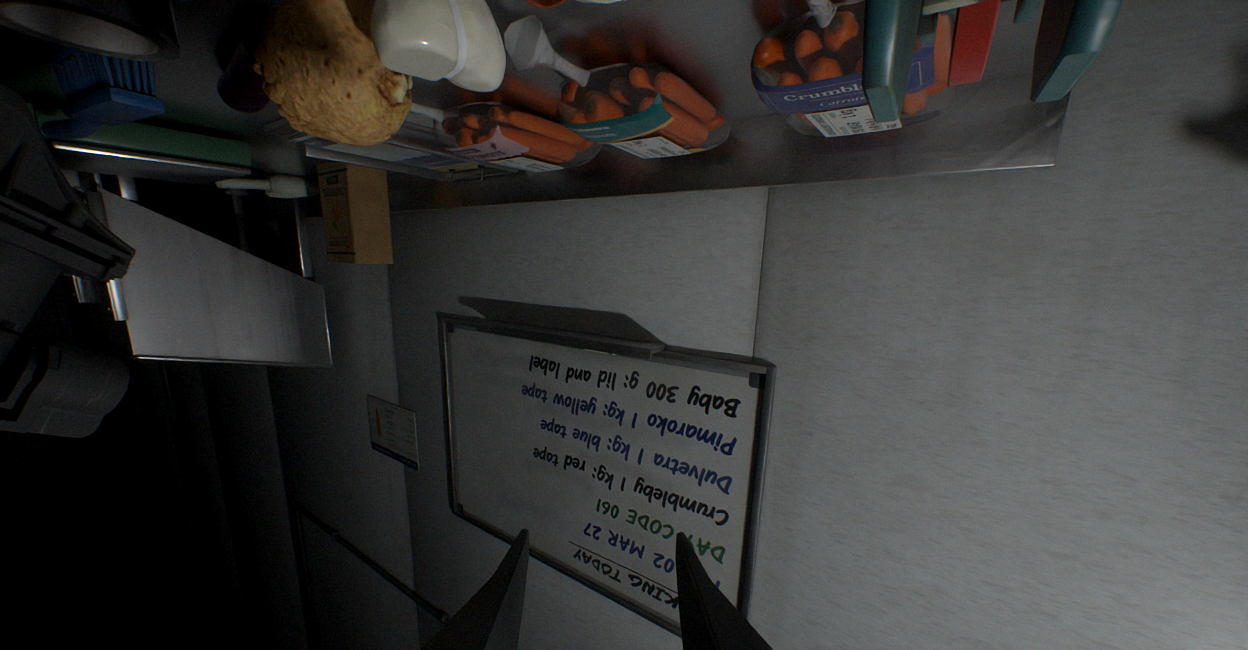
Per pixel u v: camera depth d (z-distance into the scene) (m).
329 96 0.362
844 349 0.699
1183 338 0.500
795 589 0.811
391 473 1.623
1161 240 0.497
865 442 0.704
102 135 0.718
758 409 0.789
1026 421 0.588
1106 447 0.549
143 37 0.352
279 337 1.456
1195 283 0.488
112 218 1.123
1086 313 0.540
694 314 0.834
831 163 0.625
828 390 0.722
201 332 1.295
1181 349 0.502
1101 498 0.560
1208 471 0.505
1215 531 0.510
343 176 1.056
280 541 2.511
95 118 0.545
